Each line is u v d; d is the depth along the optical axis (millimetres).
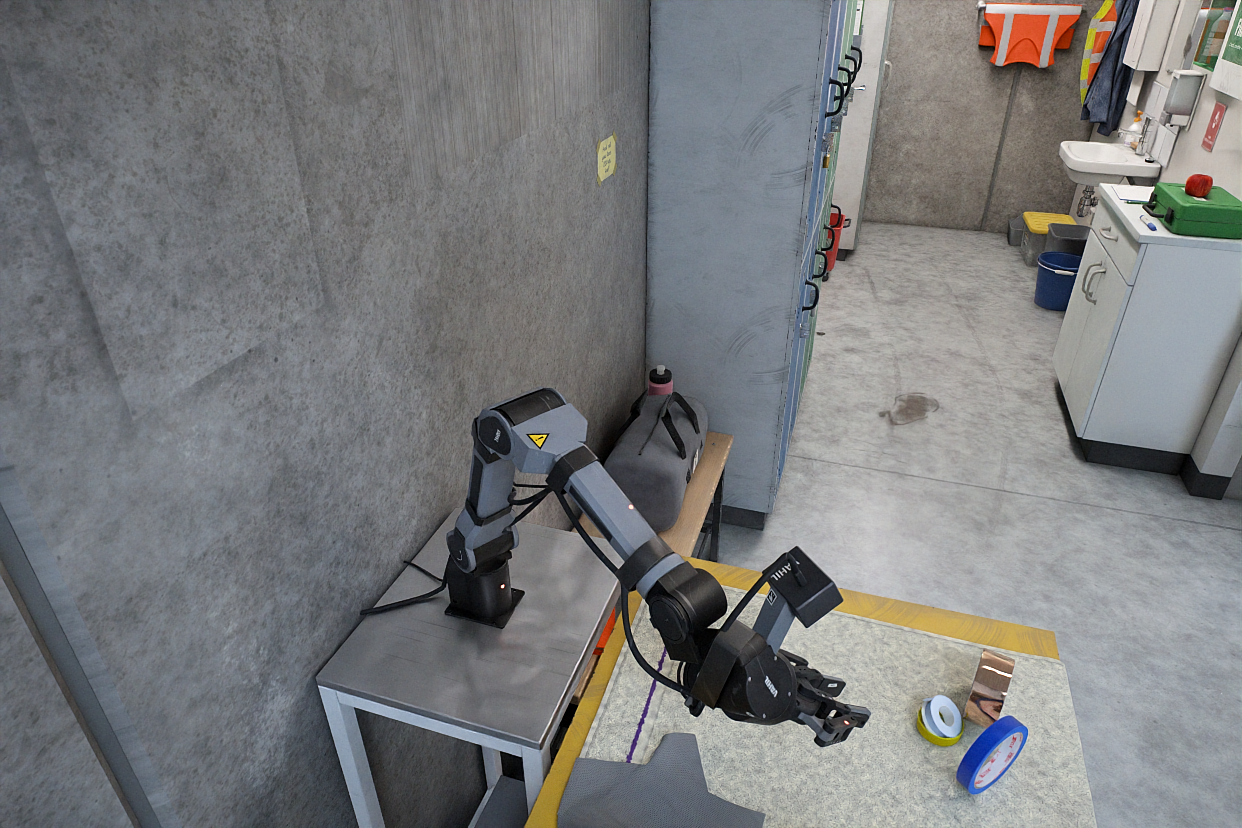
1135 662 2199
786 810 889
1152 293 2702
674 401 2085
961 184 5450
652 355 2506
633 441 2033
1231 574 2506
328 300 978
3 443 619
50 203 626
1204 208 2560
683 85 2084
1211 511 2788
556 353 1762
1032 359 3827
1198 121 3331
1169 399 2852
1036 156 5226
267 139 839
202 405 810
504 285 1453
